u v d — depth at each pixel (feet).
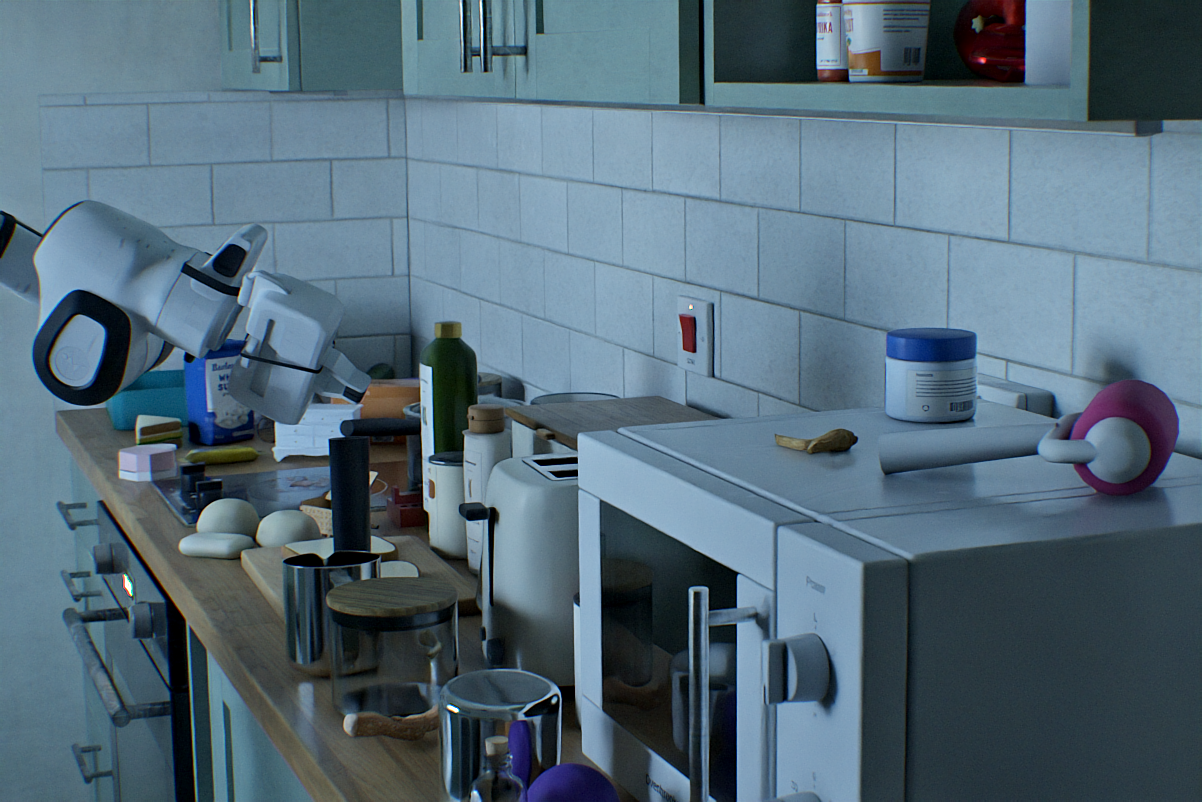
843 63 5.030
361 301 11.504
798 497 4.331
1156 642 4.037
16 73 10.689
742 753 4.337
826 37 5.041
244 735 6.837
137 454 9.068
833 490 4.397
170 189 11.036
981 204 5.879
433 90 7.296
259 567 7.250
